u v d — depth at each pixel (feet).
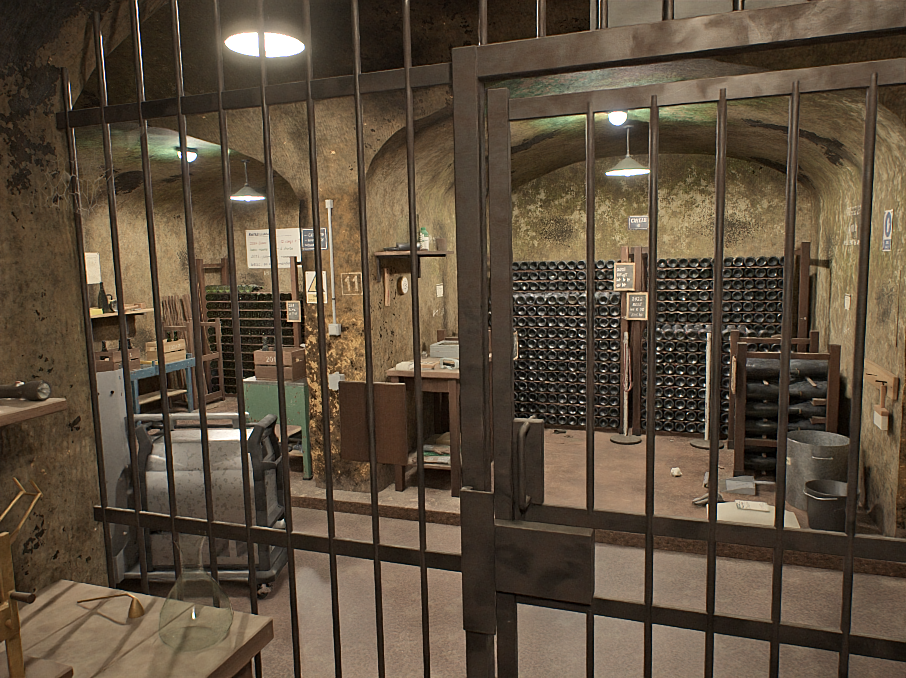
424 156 15.084
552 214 22.722
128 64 12.855
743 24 3.645
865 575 11.220
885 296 12.215
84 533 5.731
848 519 3.819
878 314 12.646
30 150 5.190
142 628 4.681
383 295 15.015
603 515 4.291
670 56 3.798
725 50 3.710
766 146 17.039
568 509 4.364
